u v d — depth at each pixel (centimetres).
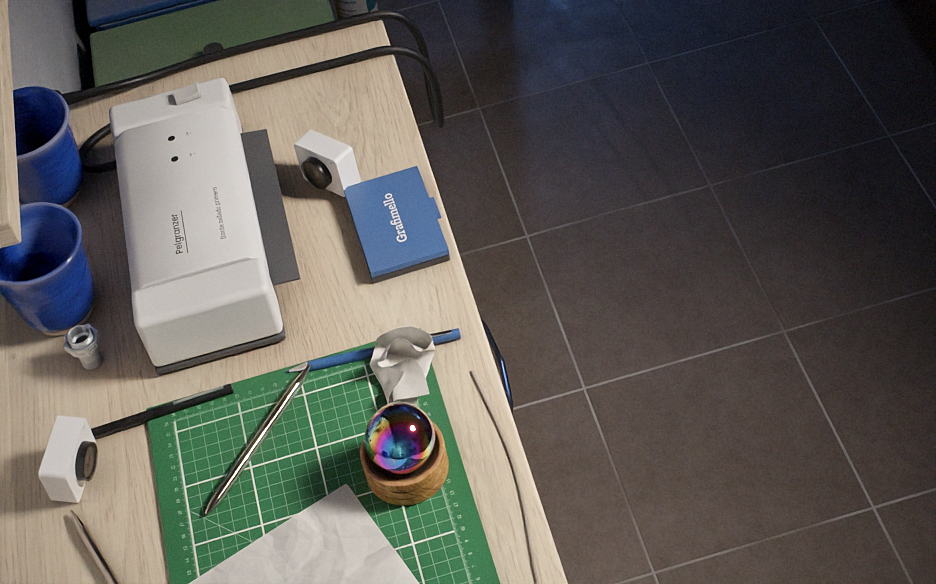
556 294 226.7
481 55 264.8
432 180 119.6
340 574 96.7
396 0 277.9
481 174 245.4
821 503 197.6
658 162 242.2
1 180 86.0
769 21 261.2
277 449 103.8
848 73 250.3
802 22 260.0
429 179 119.7
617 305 223.9
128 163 115.6
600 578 194.5
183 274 107.3
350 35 132.7
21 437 107.7
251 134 121.6
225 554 98.8
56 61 186.1
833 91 247.9
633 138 246.5
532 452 208.6
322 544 98.3
